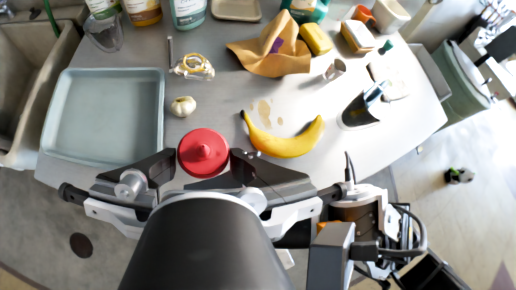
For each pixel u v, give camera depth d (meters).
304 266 0.417
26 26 0.493
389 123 0.289
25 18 0.515
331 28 0.518
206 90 0.361
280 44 0.422
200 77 0.379
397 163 0.777
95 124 0.283
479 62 0.452
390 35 0.522
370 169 0.224
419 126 0.262
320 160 0.258
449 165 0.547
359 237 0.057
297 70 0.335
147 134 0.286
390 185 0.669
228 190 0.065
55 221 0.474
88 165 0.209
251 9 0.548
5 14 0.534
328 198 0.066
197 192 0.059
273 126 0.311
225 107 0.337
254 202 0.059
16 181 0.543
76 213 0.570
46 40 0.558
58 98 0.291
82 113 0.293
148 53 0.417
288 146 0.254
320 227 0.077
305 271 0.389
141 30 0.468
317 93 0.360
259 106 0.340
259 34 0.479
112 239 0.516
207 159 0.134
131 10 0.428
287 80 0.383
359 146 0.265
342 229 0.054
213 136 0.149
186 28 0.468
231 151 0.146
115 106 0.316
